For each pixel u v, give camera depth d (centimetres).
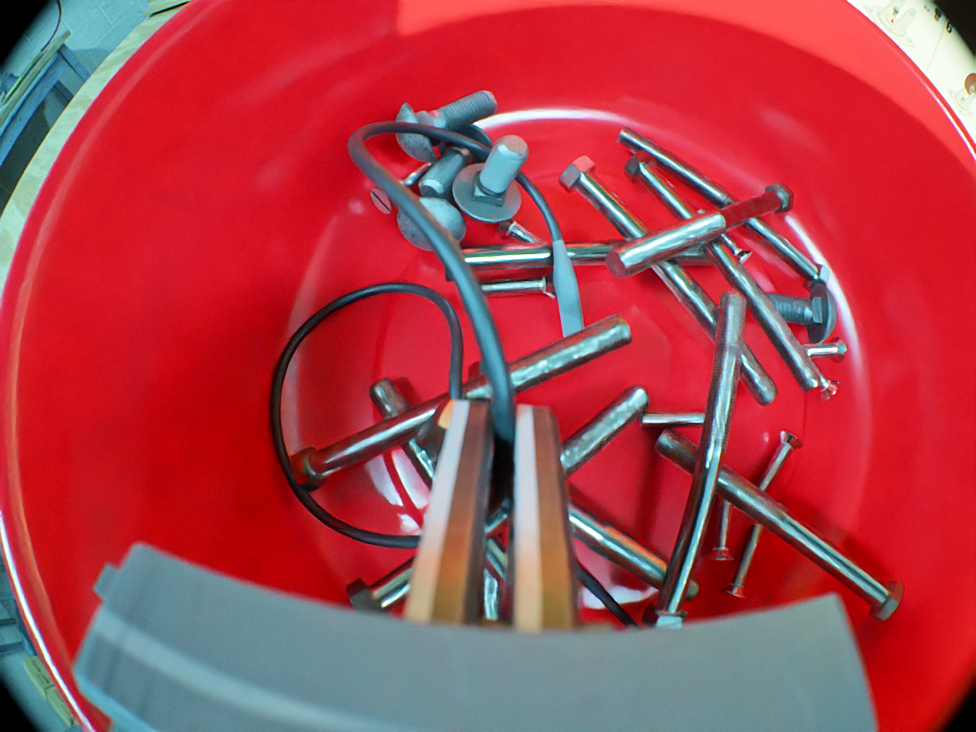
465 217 19.9
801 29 10.8
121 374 9.4
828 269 17.5
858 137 12.8
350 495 17.7
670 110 19.6
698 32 14.3
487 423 9.0
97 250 8.1
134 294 9.9
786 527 13.0
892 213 13.2
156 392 10.8
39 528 5.1
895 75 8.5
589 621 5.5
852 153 13.7
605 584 16.6
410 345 18.7
